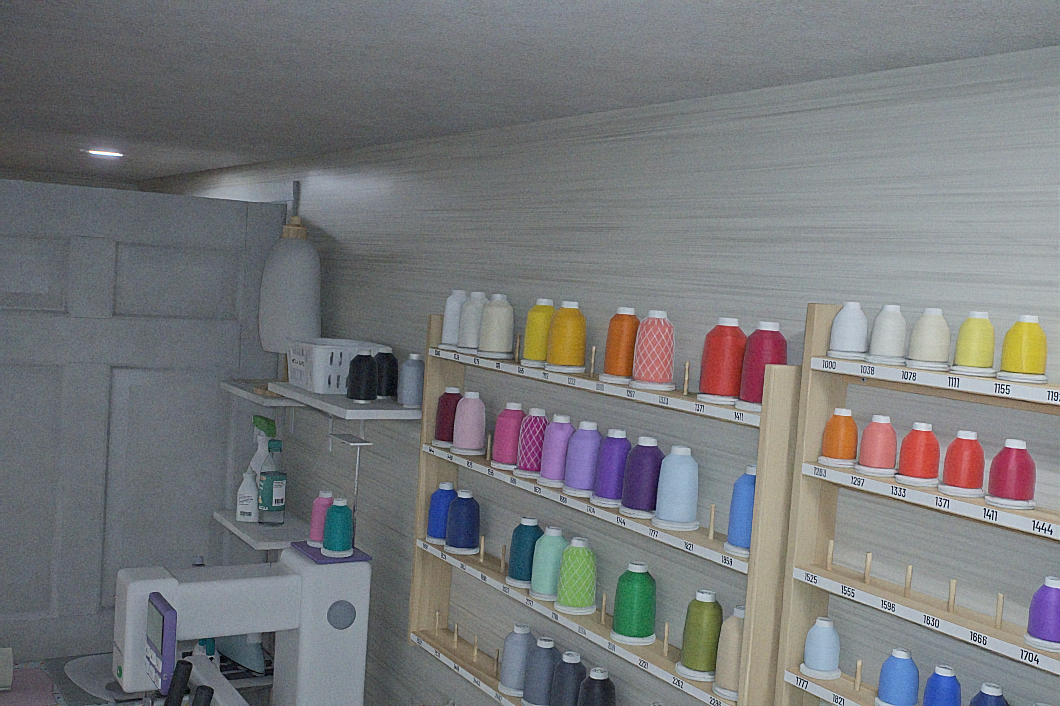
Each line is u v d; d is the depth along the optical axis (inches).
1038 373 44.13
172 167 147.76
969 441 46.52
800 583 53.91
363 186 104.34
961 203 49.13
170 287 116.33
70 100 85.10
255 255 119.94
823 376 53.45
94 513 114.68
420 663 92.05
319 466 111.84
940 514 49.65
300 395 92.99
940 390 49.23
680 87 61.25
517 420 76.30
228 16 50.92
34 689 102.30
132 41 58.79
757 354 55.83
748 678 55.21
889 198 52.48
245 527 110.71
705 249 63.41
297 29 52.76
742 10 43.33
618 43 50.95
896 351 49.89
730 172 61.80
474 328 80.83
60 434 112.82
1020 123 46.79
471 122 81.83
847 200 54.64
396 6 46.66
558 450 71.27
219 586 86.89
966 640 45.44
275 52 59.12
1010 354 44.40
